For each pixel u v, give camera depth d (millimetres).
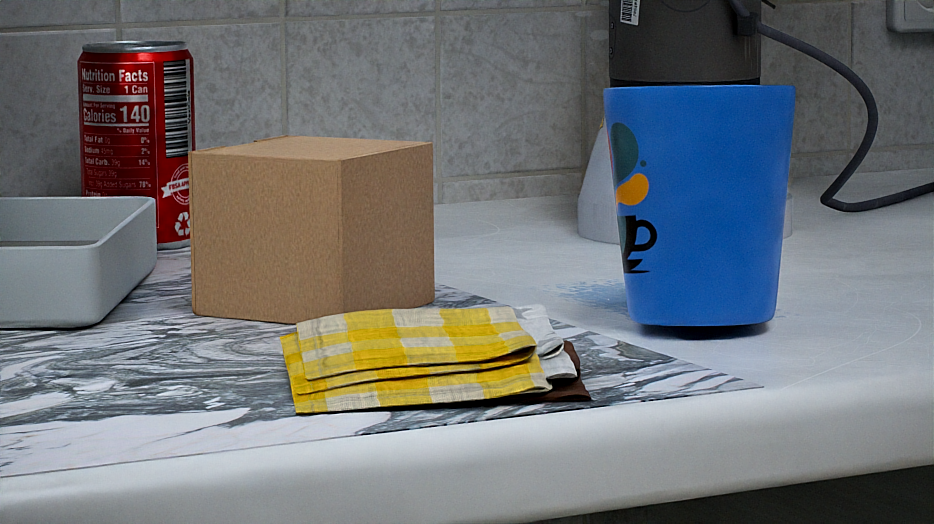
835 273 1335
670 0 1428
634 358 1100
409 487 950
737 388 1033
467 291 1288
